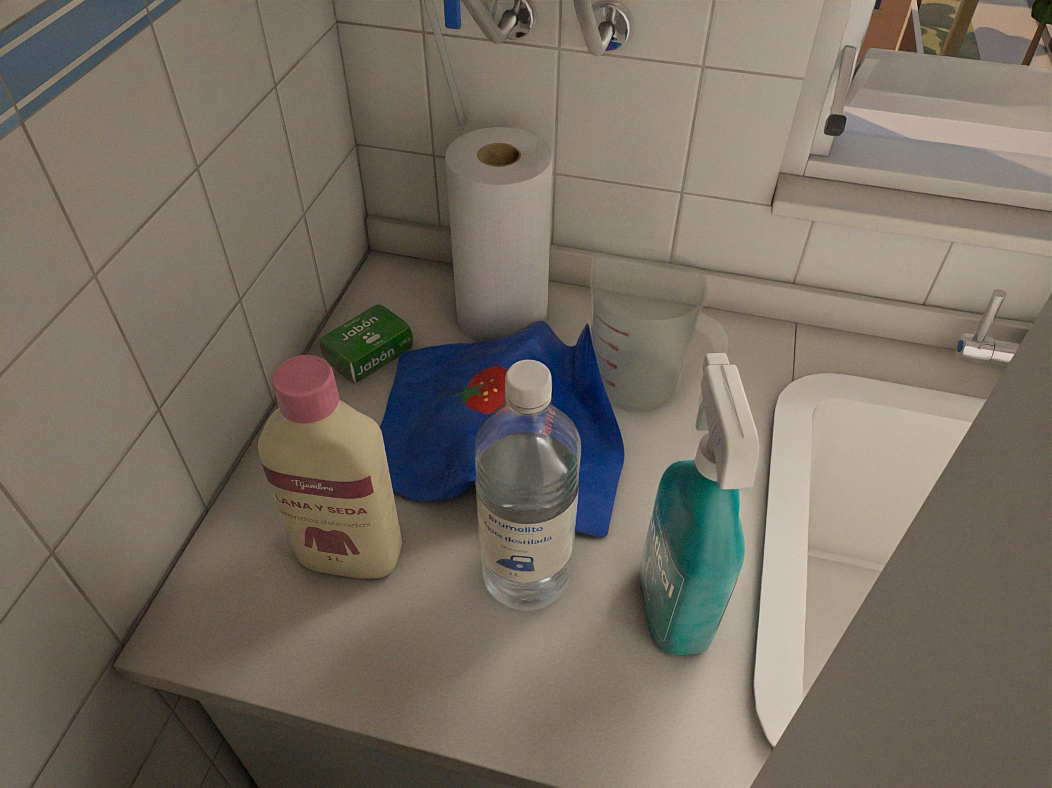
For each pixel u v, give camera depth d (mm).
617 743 687
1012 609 189
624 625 758
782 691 703
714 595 658
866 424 947
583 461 882
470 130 973
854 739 289
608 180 974
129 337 674
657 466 881
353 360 938
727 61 841
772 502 834
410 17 892
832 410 944
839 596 1080
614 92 895
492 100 938
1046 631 171
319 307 1013
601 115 918
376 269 1100
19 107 525
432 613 765
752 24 809
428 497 837
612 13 827
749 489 862
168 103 666
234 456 878
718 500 621
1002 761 179
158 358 717
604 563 802
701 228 989
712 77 856
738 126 887
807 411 916
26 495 596
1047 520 181
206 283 766
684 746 686
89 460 655
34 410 588
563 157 967
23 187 541
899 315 987
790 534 808
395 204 1079
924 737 225
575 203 1009
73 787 714
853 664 310
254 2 756
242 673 725
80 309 613
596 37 752
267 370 913
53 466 617
